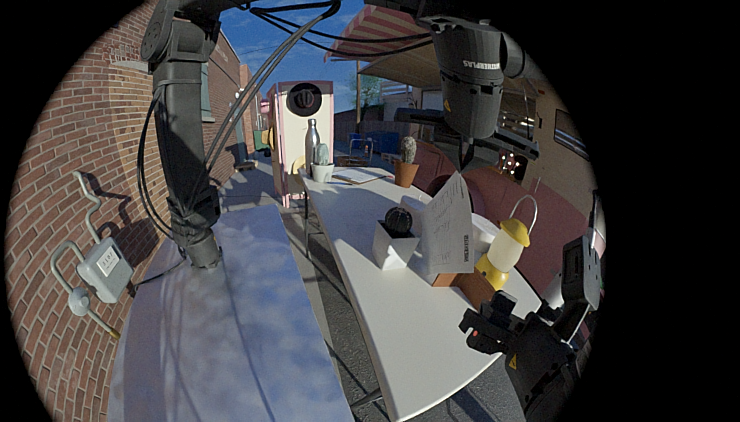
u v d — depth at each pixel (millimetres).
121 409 86
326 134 1668
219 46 1824
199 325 208
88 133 353
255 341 196
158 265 306
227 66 2659
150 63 65
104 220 690
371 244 400
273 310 231
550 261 461
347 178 784
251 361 176
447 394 142
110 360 552
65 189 310
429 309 254
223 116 3098
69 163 287
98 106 323
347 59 1160
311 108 1453
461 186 172
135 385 121
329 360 177
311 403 140
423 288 291
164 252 342
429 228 307
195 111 142
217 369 164
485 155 96
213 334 200
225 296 249
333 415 128
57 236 296
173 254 334
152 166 1187
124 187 861
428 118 124
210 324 211
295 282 269
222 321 216
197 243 259
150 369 146
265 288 261
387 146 6439
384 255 312
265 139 1867
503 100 672
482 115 62
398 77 1237
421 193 710
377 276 322
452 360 178
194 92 124
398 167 706
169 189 192
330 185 736
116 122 570
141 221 1116
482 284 221
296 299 245
